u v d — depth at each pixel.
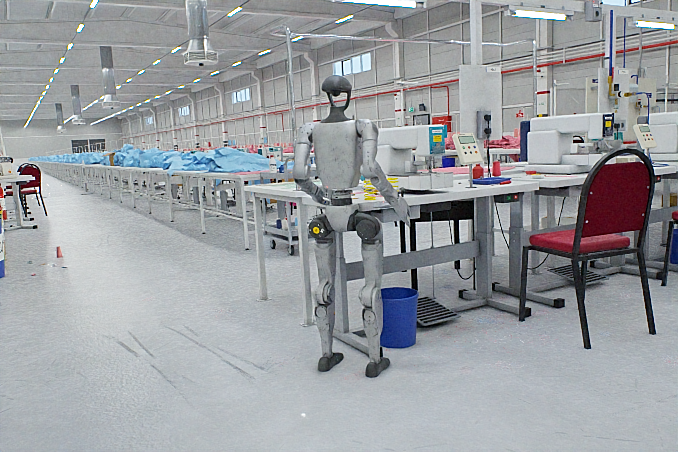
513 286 3.710
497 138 3.691
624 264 4.170
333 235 2.641
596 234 2.780
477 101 3.576
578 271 2.775
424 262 3.331
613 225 2.803
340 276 2.982
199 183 7.060
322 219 2.585
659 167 3.824
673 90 15.730
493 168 3.689
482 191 2.984
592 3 4.044
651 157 4.470
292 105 3.168
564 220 4.734
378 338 2.588
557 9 3.969
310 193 2.658
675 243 4.193
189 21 17.773
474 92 3.557
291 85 3.153
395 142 3.017
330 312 2.653
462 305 3.426
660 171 3.737
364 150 2.378
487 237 3.470
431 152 2.805
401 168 3.099
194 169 7.550
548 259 4.410
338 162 2.459
